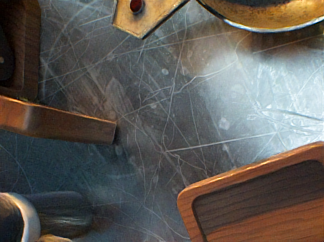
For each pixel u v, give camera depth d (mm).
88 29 288
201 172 264
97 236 297
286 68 239
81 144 296
